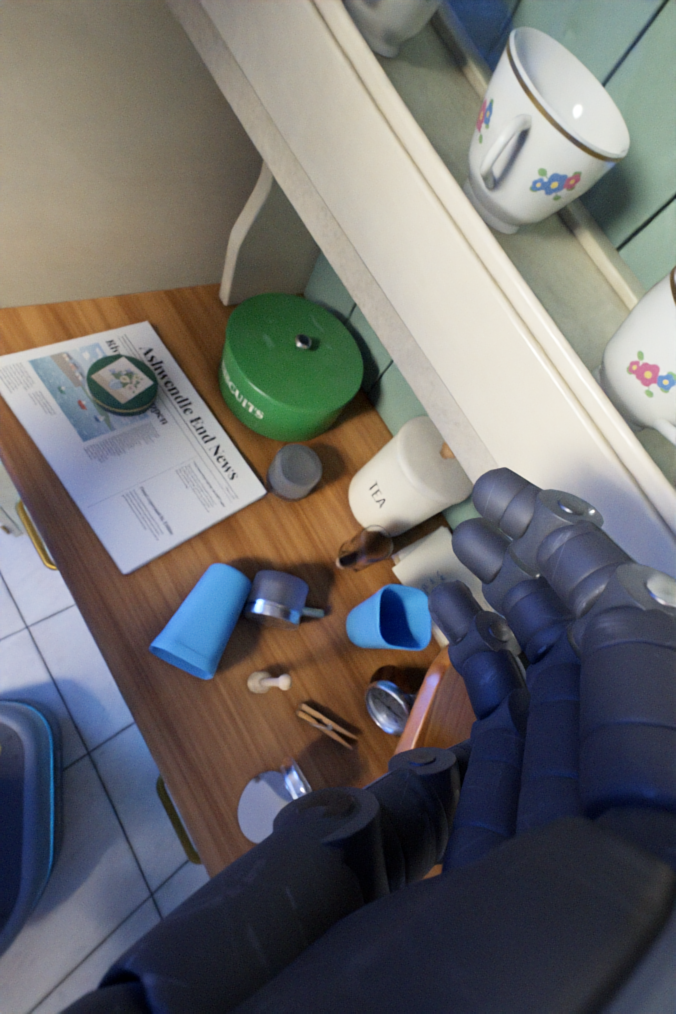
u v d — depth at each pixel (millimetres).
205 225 566
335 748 455
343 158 217
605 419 172
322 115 217
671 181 312
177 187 502
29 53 356
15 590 1112
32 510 421
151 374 490
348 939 59
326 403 511
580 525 92
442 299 205
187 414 515
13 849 781
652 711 56
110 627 411
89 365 488
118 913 988
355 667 496
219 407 544
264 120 276
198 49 299
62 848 986
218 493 495
